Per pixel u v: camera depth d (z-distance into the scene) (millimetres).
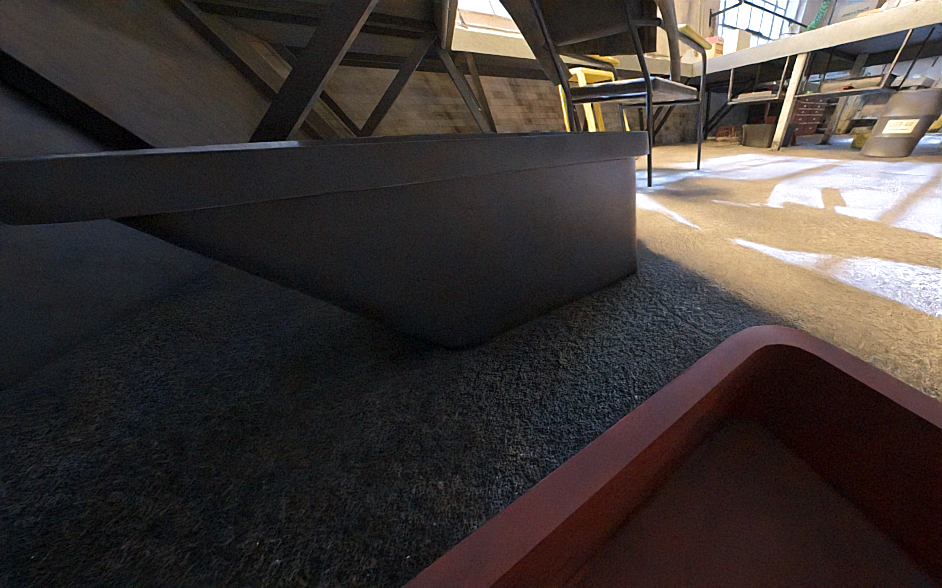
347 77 1658
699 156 1243
